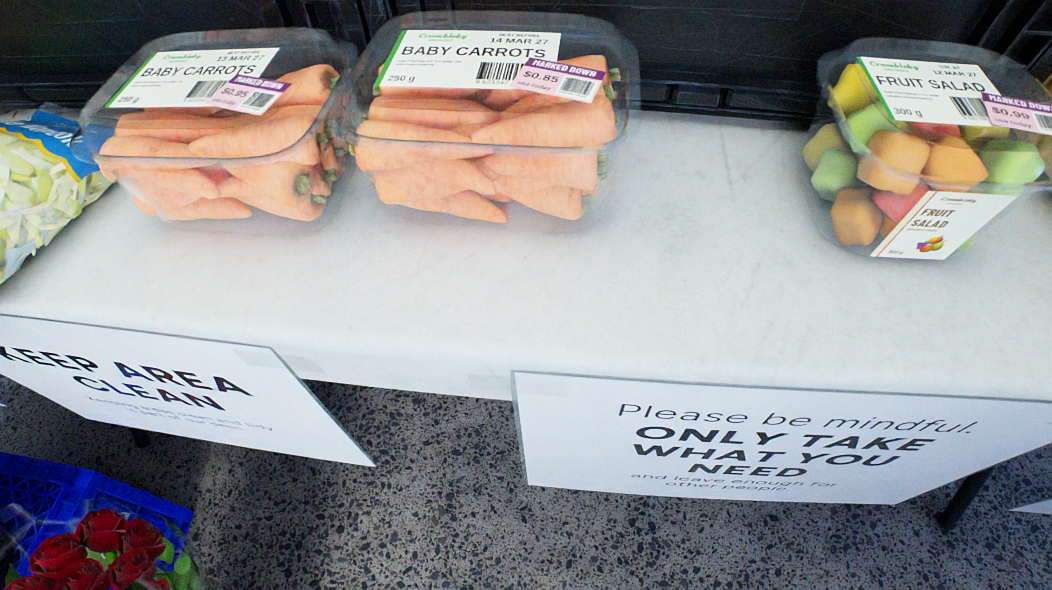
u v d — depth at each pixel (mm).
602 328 246
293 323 254
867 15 258
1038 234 268
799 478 345
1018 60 261
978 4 245
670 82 301
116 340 280
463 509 898
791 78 297
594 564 839
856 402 239
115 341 281
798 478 345
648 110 320
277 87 234
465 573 838
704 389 241
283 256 278
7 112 376
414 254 275
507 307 255
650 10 275
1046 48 250
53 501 653
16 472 681
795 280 257
